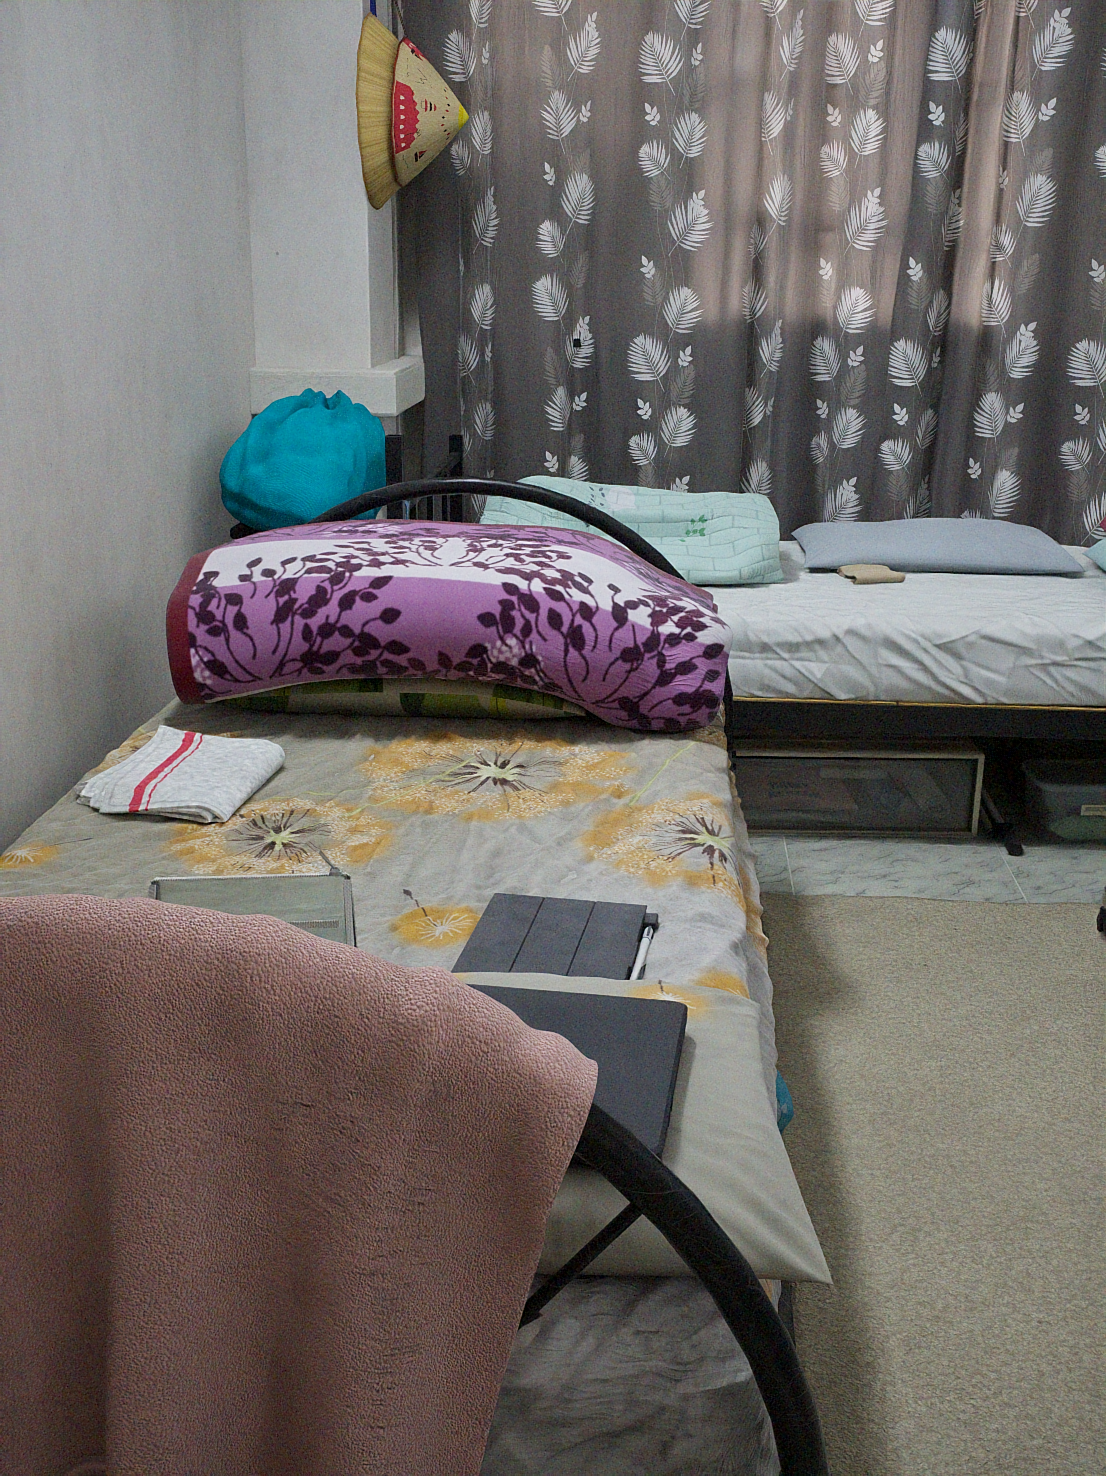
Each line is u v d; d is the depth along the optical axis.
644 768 2.207
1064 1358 1.751
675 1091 1.215
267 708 2.430
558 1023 1.276
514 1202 0.961
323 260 3.449
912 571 3.488
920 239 3.647
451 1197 0.966
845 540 3.523
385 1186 0.945
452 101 3.389
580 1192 1.096
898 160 3.615
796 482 3.897
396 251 3.727
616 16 3.545
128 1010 0.918
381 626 2.284
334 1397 0.975
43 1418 1.024
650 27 3.594
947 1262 1.915
